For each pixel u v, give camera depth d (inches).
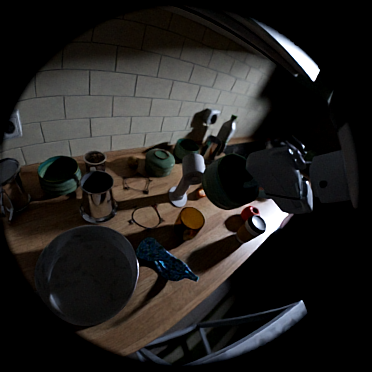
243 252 20.35
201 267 17.39
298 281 58.92
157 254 11.60
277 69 34.28
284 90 43.41
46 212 16.20
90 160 22.59
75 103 17.37
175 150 29.81
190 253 18.21
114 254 15.40
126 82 19.15
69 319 9.44
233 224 23.32
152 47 17.67
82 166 22.48
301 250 72.25
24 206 15.43
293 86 44.83
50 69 13.26
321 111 54.82
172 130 29.98
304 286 57.76
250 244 21.60
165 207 21.82
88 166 20.79
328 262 63.24
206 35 19.92
